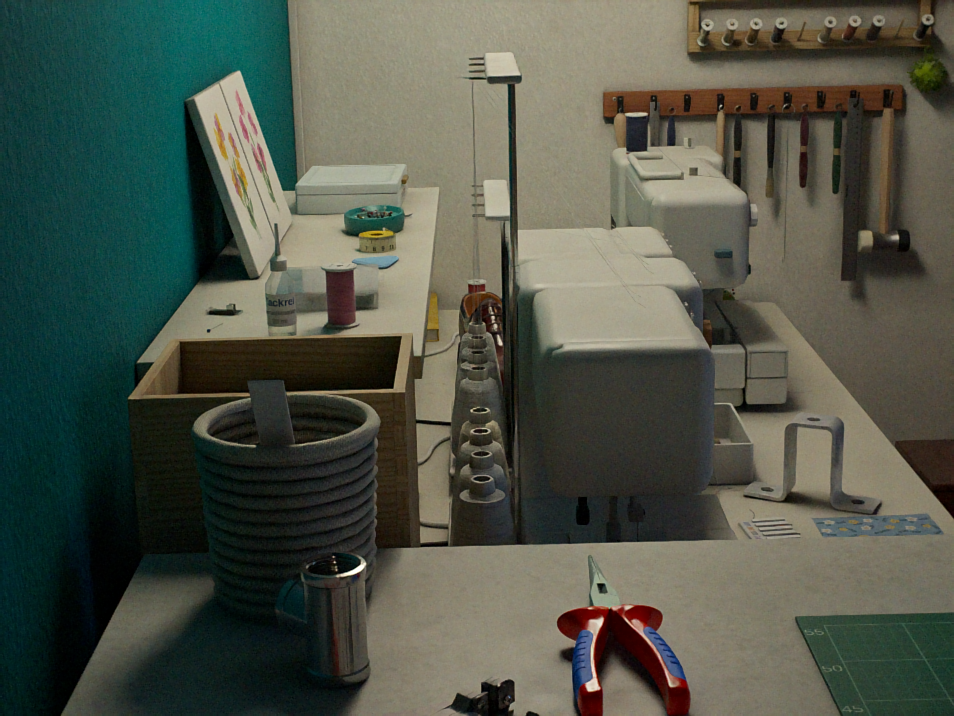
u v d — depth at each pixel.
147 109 1.426
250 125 1.881
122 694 0.924
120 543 1.277
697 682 0.921
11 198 1.000
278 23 2.420
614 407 1.250
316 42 2.570
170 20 1.547
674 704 0.876
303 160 2.611
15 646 0.985
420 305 1.526
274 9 2.375
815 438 1.943
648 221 2.001
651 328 1.285
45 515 1.060
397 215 1.894
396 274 1.668
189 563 1.116
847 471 1.823
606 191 2.639
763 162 2.628
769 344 2.047
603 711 0.890
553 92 2.595
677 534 1.397
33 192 1.050
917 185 2.640
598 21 2.564
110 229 1.270
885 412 2.747
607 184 2.636
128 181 1.340
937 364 2.725
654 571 1.082
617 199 2.286
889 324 2.705
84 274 1.182
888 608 1.014
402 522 1.169
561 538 1.394
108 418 1.247
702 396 1.250
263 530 0.993
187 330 1.451
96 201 1.225
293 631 0.943
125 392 1.309
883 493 1.750
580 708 0.878
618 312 1.341
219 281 1.655
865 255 2.672
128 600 1.056
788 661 0.945
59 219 1.114
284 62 2.486
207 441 0.992
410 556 1.118
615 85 2.592
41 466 1.053
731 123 2.610
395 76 2.586
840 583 1.054
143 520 1.167
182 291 1.574
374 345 1.304
